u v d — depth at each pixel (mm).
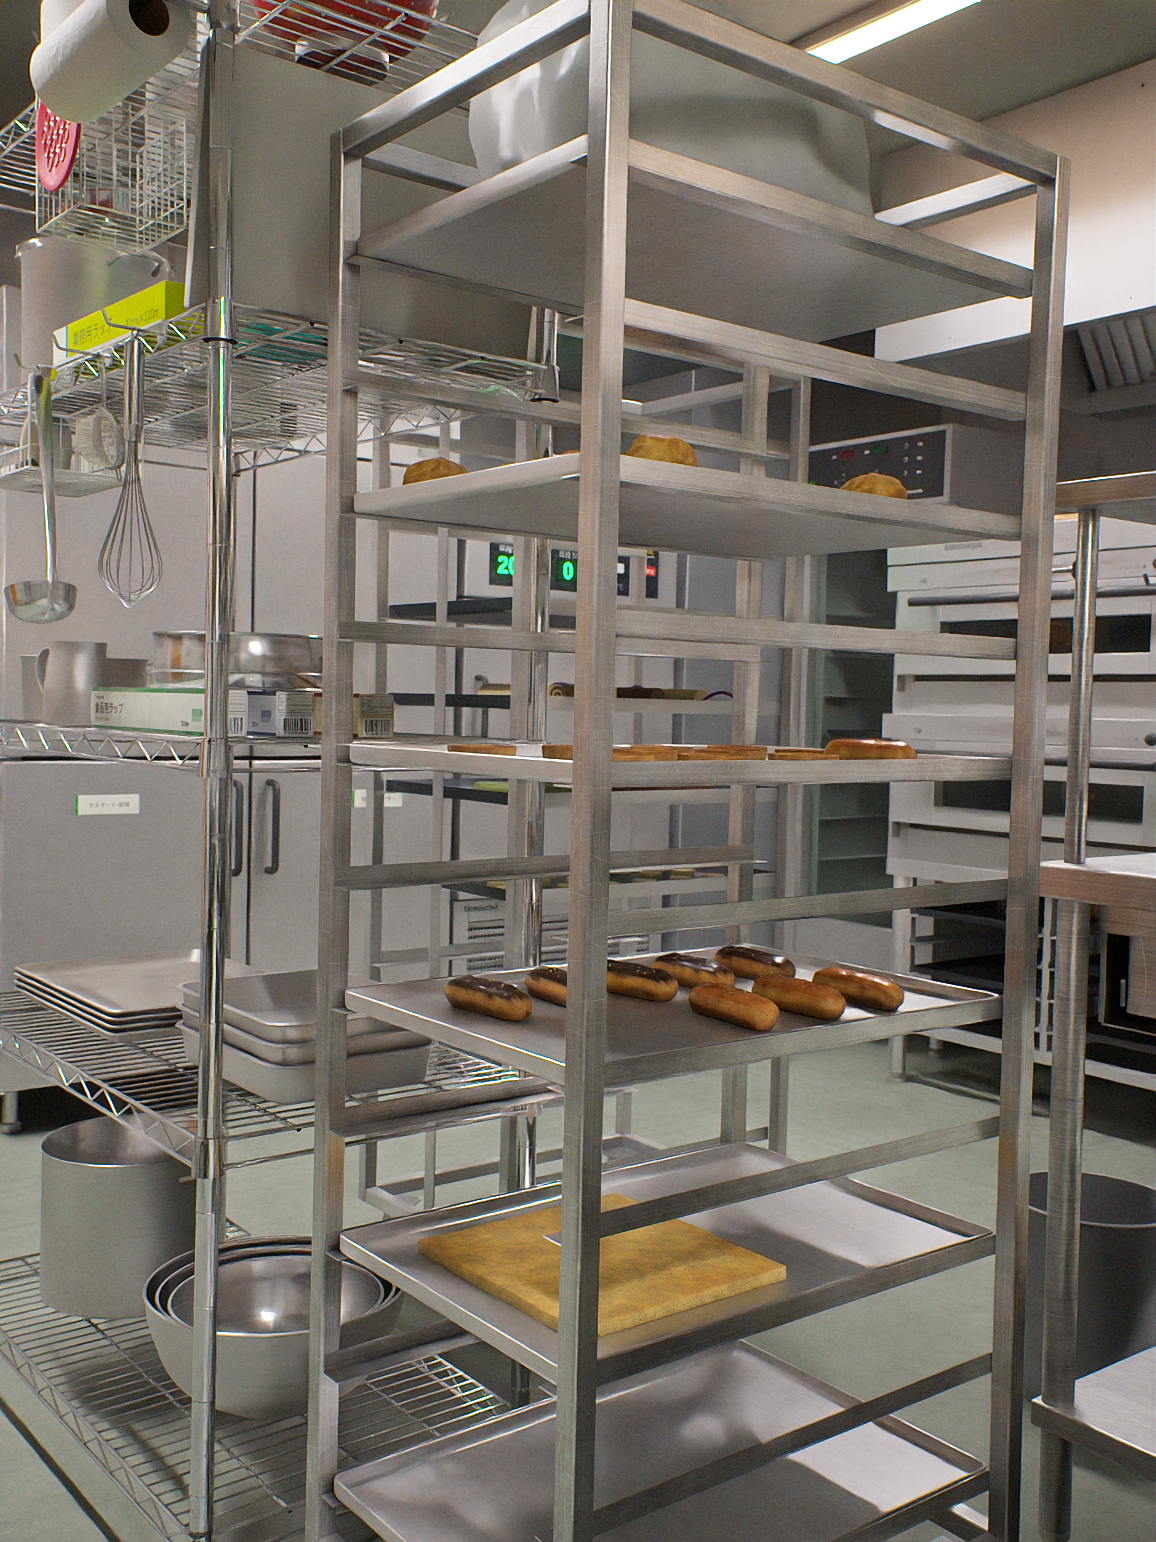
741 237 1418
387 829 3946
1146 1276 2166
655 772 1284
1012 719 3772
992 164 1508
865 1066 4312
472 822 4110
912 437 4382
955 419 5170
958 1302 2617
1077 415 4798
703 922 1328
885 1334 2474
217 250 1530
